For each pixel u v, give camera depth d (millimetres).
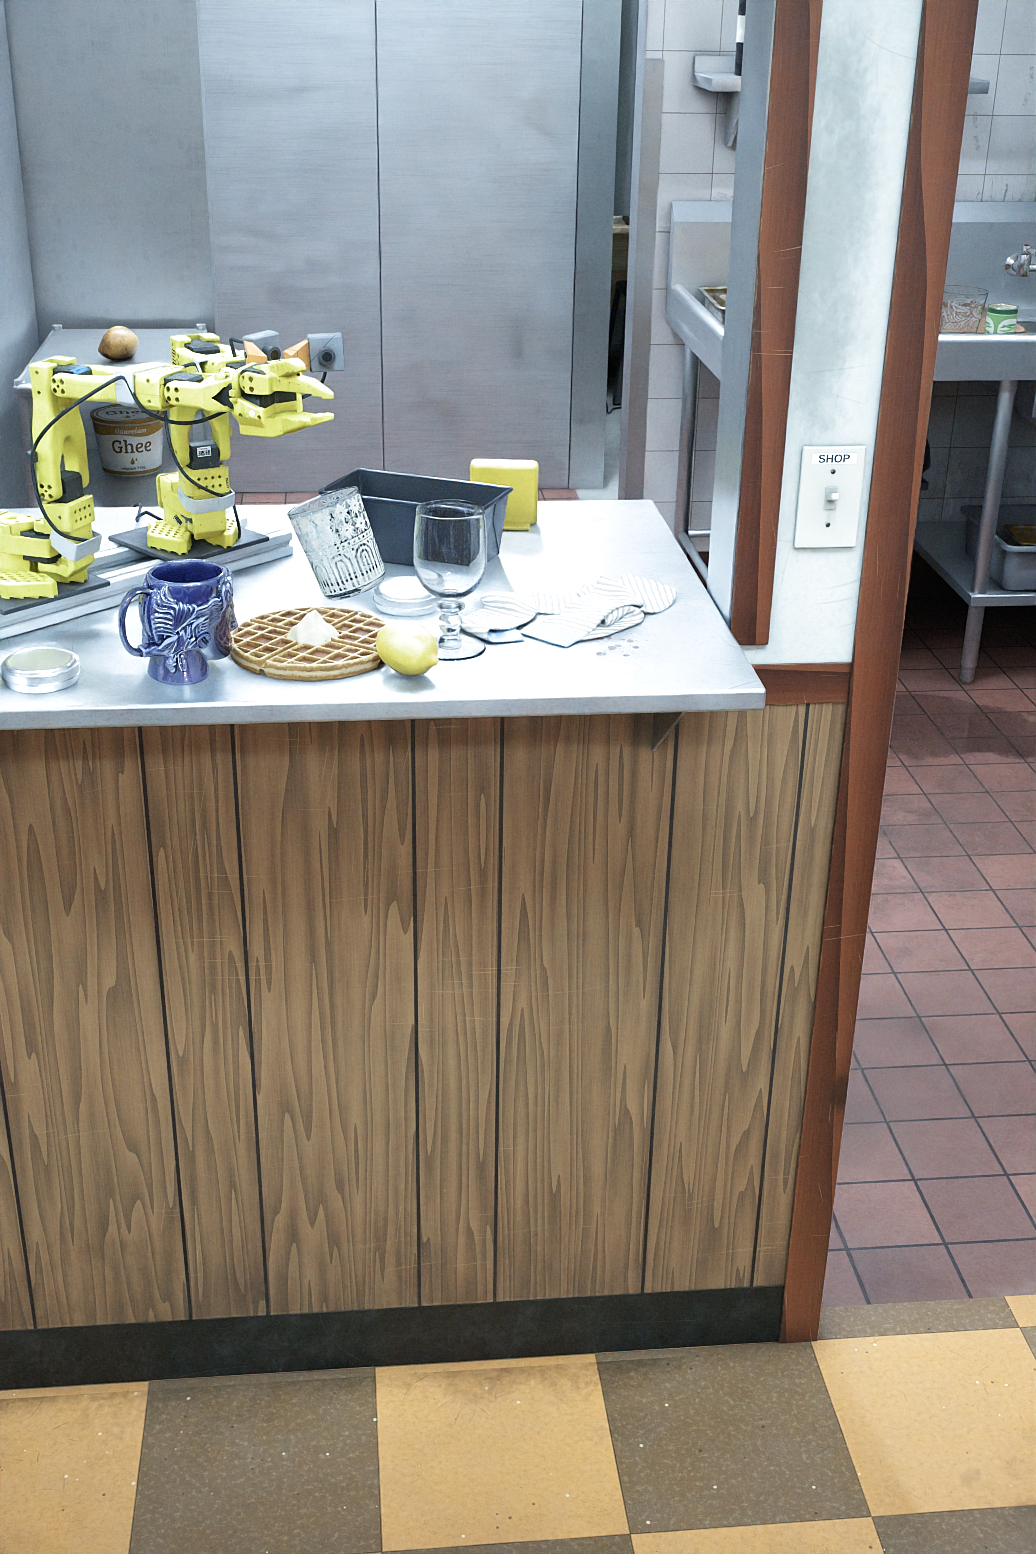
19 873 1996
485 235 5842
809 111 1711
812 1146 2278
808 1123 2261
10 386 4159
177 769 1959
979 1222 2664
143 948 2055
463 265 5878
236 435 6054
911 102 1722
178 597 1715
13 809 1960
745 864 2087
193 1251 2260
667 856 2071
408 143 5691
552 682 1774
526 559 2130
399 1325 2347
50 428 1790
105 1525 2130
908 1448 2259
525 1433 2272
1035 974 3316
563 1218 2297
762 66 1720
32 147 4401
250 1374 2359
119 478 4425
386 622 1875
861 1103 2936
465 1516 2151
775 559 1914
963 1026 3152
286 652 1794
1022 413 4994
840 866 2095
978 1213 2683
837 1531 2139
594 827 2044
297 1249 2275
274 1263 2282
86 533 1869
